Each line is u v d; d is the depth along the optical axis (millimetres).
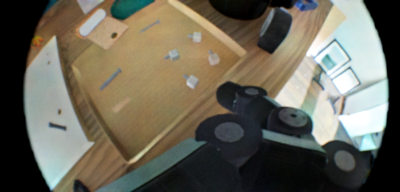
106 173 148
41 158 114
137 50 206
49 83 156
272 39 202
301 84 1125
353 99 961
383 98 539
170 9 241
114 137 161
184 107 186
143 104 181
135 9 229
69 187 126
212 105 195
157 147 170
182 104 187
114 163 155
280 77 221
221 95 120
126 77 190
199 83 199
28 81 147
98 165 150
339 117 1064
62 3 219
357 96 917
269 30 192
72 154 132
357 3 542
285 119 67
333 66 1093
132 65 197
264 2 178
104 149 159
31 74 153
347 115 920
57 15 230
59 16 229
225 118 54
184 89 194
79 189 118
